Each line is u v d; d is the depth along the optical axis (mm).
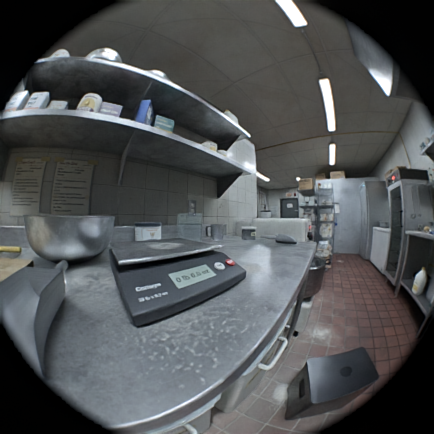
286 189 6783
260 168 4286
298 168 3927
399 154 878
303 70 762
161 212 812
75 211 446
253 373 227
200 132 977
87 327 91
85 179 476
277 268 365
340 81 656
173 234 847
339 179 3127
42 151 261
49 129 196
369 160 2132
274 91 1238
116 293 197
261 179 5569
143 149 591
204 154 704
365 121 1050
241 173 1000
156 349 98
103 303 155
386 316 422
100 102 311
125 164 636
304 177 4752
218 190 1160
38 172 265
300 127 1910
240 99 1490
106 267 309
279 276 307
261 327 142
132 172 670
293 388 271
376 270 1426
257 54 715
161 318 157
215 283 232
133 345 95
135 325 130
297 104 1374
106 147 494
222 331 140
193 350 106
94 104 283
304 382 232
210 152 697
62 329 61
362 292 1054
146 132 453
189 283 212
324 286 1573
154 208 778
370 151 1752
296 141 2410
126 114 588
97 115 287
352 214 2872
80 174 453
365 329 488
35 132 148
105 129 364
